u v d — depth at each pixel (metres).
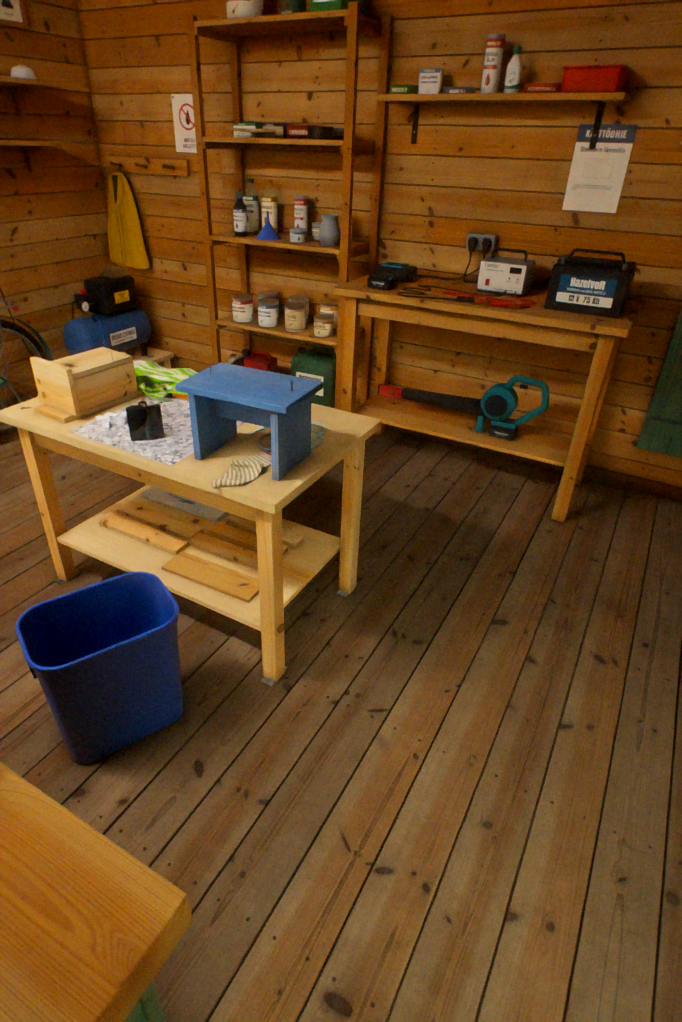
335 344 2.949
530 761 1.591
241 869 1.340
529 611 2.101
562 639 1.986
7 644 1.911
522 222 2.591
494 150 2.523
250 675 1.823
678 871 1.357
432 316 2.494
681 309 2.444
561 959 1.205
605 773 1.565
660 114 2.205
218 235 3.027
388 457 3.098
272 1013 1.121
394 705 1.740
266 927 1.242
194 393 1.478
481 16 2.340
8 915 0.463
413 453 3.143
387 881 1.325
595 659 1.911
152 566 1.950
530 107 2.392
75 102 3.320
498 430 2.717
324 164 2.906
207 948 1.208
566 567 2.325
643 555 2.404
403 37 2.503
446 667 1.869
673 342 2.473
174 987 1.151
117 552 2.010
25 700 1.724
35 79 2.837
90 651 1.653
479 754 1.605
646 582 2.255
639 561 2.369
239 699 1.744
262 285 3.389
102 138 3.483
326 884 1.317
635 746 1.638
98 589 1.590
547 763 1.588
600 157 2.351
